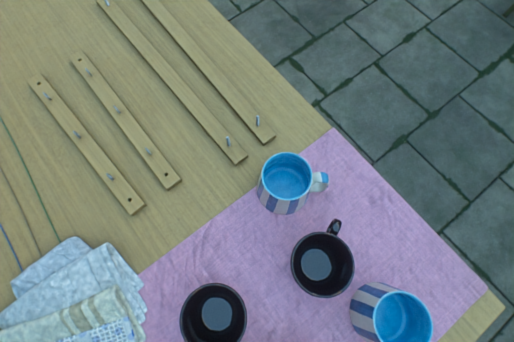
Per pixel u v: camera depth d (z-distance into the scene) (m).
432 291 0.488
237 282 0.492
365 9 1.778
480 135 1.509
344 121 1.533
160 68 0.613
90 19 0.674
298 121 0.589
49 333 0.417
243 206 0.533
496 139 1.502
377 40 1.703
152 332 0.468
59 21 0.672
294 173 0.547
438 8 1.783
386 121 1.533
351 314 0.469
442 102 1.571
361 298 0.453
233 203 0.535
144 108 0.598
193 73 0.626
